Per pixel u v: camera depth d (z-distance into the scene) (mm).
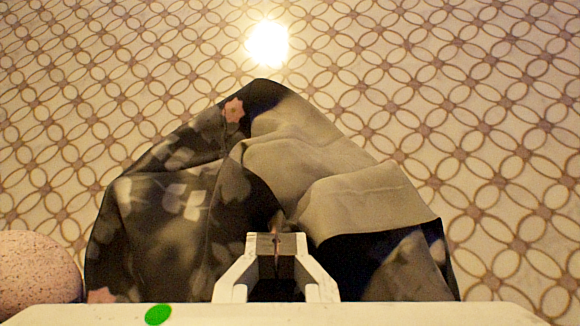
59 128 266
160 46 295
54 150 257
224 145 237
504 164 212
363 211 169
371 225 167
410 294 159
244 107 231
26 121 273
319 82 258
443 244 179
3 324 104
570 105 226
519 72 242
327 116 243
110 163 246
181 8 315
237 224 158
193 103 262
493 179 209
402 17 279
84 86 284
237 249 159
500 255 189
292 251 144
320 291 124
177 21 308
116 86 280
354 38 274
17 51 314
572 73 237
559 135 217
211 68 277
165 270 179
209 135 238
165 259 184
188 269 176
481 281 184
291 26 289
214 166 232
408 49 263
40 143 261
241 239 160
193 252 185
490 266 187
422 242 171
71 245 220
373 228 167
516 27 261
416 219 175
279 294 157
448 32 266
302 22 289
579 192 199
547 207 198
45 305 110
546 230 192
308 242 175
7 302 157
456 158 218
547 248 188
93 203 232
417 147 224
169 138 234
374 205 174
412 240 172
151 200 205
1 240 172
